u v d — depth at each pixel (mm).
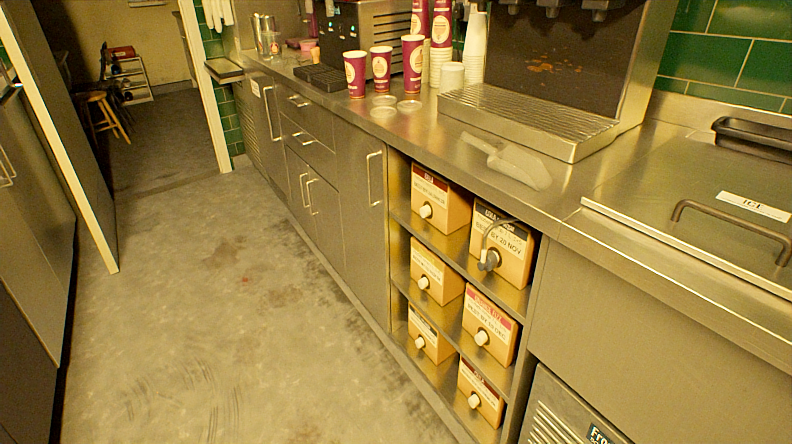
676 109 1020
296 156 1939
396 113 1207
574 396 857
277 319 1799
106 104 3597
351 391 1477
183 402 1468
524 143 945
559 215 689
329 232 1825
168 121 4352
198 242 2347
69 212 2456
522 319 881
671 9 893
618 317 666
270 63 1957
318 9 1636
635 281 588
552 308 789
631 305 639
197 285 2021
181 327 1783
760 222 618
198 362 1617
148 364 1619
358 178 1377
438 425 1353
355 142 1317
